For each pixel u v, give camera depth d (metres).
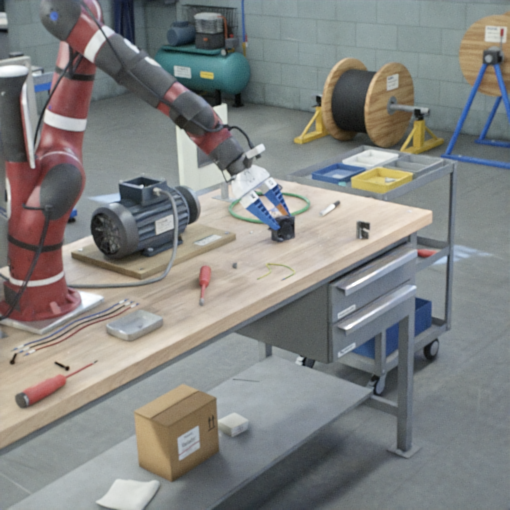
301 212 3.206
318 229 3.054
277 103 8.826
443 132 7.771
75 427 3.729
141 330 2.364
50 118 2.536
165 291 2.630
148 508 2.918
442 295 4.779
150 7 9.495
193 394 3.143
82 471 3.113
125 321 2.439
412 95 7.503
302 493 3.283
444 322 4.146
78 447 3.596
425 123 7.892
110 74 2.323
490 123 7.328
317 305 2.931
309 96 8.568
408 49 7.790
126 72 2.290
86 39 2.298
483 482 3.314
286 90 8.714
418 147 7.233
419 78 7.804
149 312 2.504
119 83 2.325
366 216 3.155
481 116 7.553
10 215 2.414
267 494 3.284
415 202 6.144
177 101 2.305
